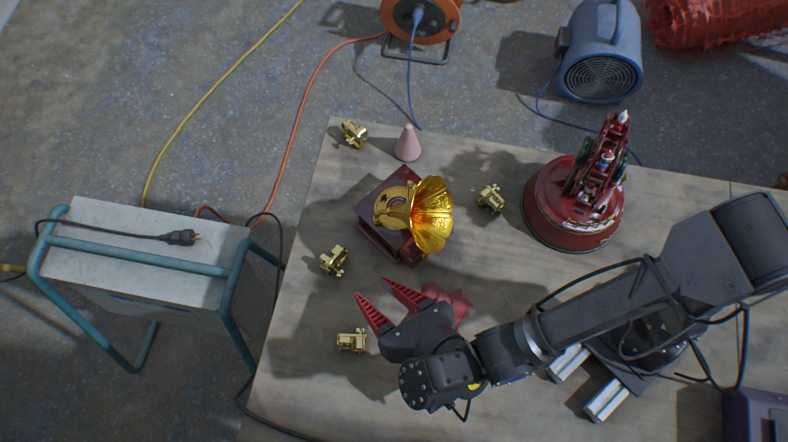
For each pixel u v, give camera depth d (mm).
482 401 899
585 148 863
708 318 719
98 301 1413
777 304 960
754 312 954
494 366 640
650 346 809
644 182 1056
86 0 2394
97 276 1225
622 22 1855
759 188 1050
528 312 657
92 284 1217
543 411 892
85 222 1276
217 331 1457
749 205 516
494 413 892
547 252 1001
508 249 1004
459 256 999
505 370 632
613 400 869
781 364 919
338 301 967
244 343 1313
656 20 2154
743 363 563
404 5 2053
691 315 700
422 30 2146
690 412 890
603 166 815
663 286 541
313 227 1023
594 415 866
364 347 914
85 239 1260
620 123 836
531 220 1001
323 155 1084
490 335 649
